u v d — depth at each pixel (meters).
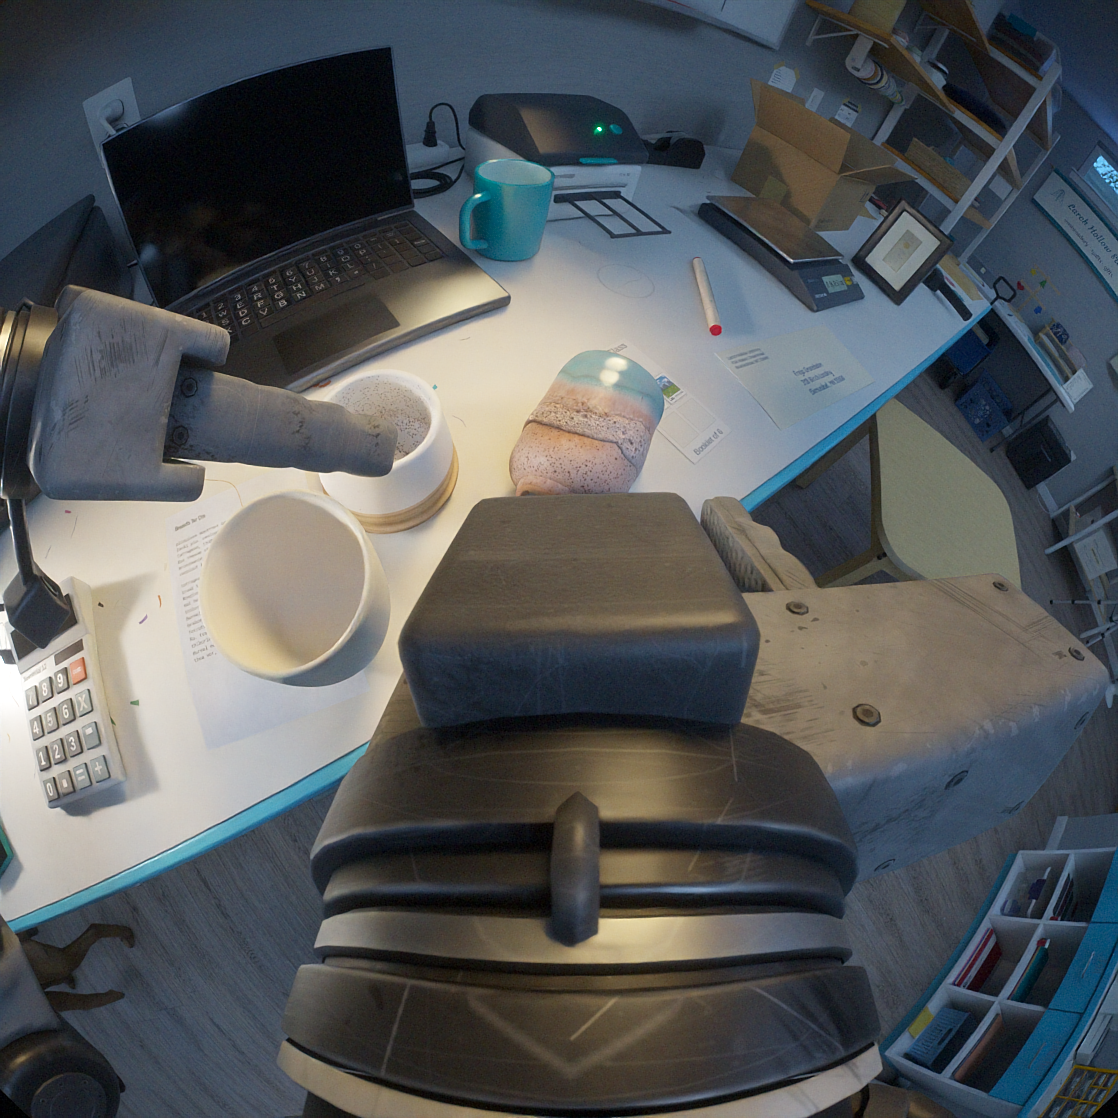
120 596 0.231
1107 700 1.569
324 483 0.257
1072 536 1.662
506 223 0.377
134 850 0.165
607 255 0.463
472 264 0.394
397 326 0.345
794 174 0.584
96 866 0.146
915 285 0.567
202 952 0.622
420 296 0.364
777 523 1.471
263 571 0.221
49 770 0.153
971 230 1.745
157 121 0.172
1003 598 0.063
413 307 0.357
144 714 0.206
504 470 0.324
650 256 0.480
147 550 0.249
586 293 0.424
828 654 0.059
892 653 0.056
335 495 0.257
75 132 0.149
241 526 0.188
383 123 0.327
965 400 2.111
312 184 0.334
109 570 0.235
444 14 0.324
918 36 0.464
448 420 0.333
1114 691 1.545
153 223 0.245
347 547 0.240
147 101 0.197
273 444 0.111
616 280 0.443
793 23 0.466
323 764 0.227
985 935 0.805
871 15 0.335
